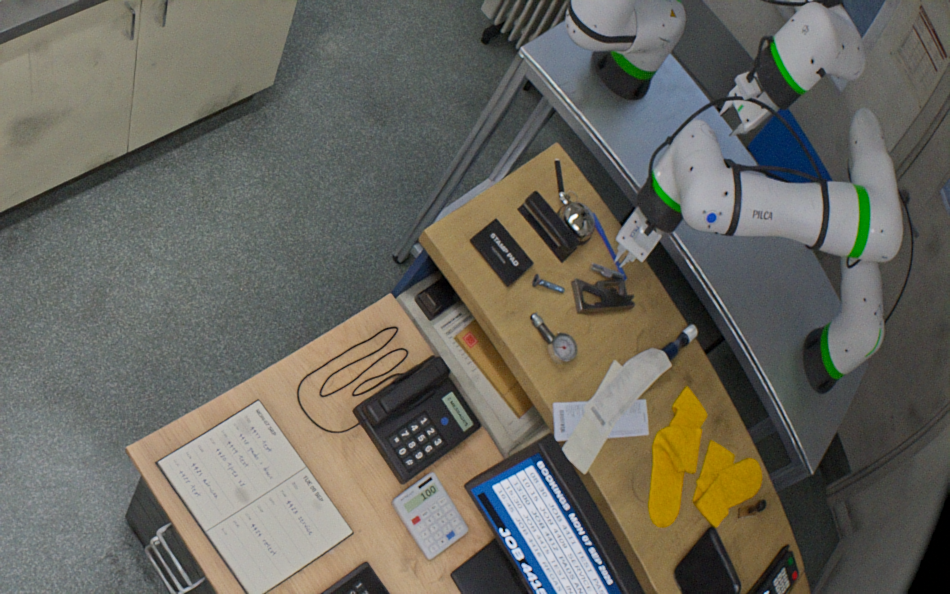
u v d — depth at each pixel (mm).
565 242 1406
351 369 1639
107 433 2326
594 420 1288
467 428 1538
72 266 2560
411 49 2922
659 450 1245
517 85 1736
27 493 2252
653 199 1244
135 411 2353
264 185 2673
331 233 2591
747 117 1054
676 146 1186
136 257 2569
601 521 1075
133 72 2220
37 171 2388
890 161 895
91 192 2673
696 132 1156
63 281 2539
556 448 1139
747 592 1075
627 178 1531
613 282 1392
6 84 2002
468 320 1675
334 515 1494
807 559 1883
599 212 1483
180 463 1555
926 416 1359
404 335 1667
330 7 3011
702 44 2078
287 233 2595
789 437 1239
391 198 2643
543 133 2752
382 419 1531
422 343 1657
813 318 1335
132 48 2130
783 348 1312
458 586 1407
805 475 1192
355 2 3023
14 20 1823
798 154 1836
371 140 2744
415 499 1489
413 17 2993
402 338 1664
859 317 1104
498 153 2715
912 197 1409
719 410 1270
